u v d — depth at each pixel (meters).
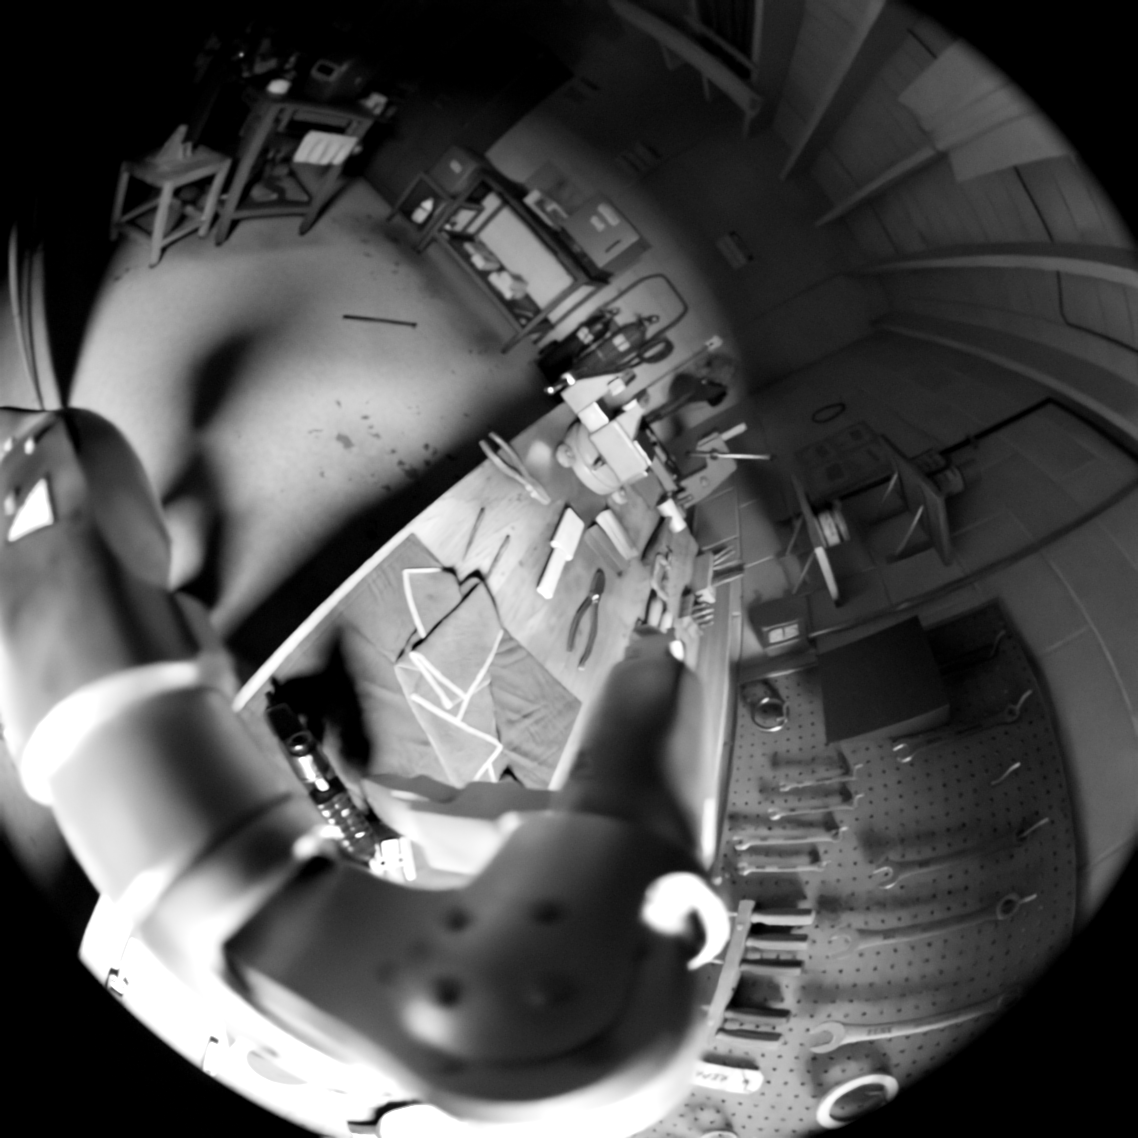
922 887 0.211
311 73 0.410
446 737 0.377
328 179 1.091
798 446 1.480
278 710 0.242
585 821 0.063
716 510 1.551
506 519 0.600
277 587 0.970
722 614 1.009
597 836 0.058
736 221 1.801
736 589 1.081
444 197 1.781
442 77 1.180
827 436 1.341
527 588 0.580
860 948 0.190
